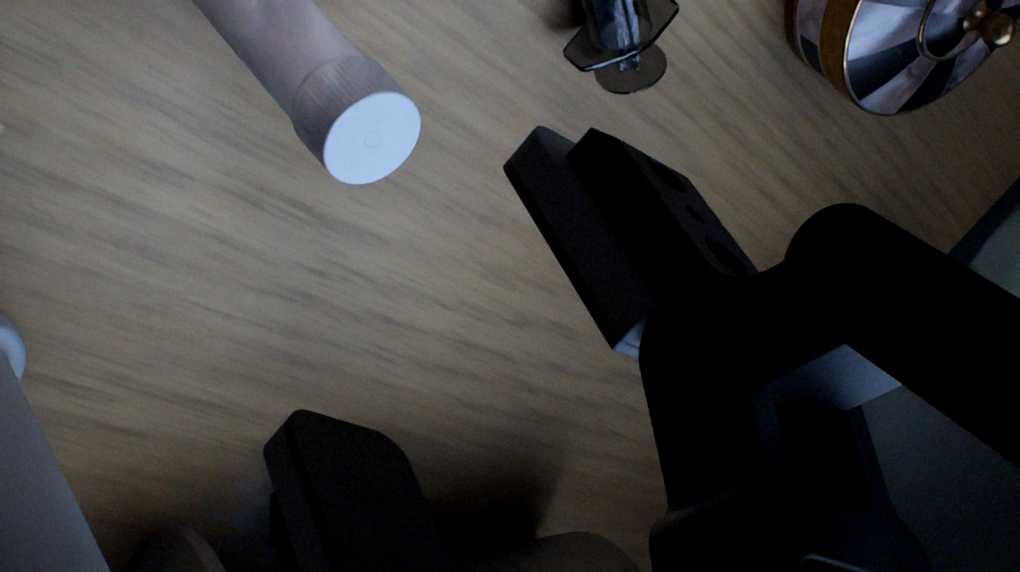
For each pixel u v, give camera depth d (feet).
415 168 1.047
